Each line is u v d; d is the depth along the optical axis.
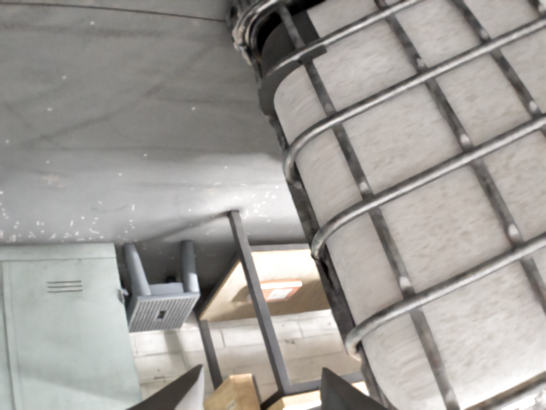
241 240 2.350
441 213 1.059
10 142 1.704
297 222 2.672
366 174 1.152
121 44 1.529
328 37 1.282
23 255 2.166
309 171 1.249
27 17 1.344
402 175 1.120
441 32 1.212
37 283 2.125
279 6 1.413
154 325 2.549
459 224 1.037
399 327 1.015
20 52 1.431
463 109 1.121
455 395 0.909
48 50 1.460
